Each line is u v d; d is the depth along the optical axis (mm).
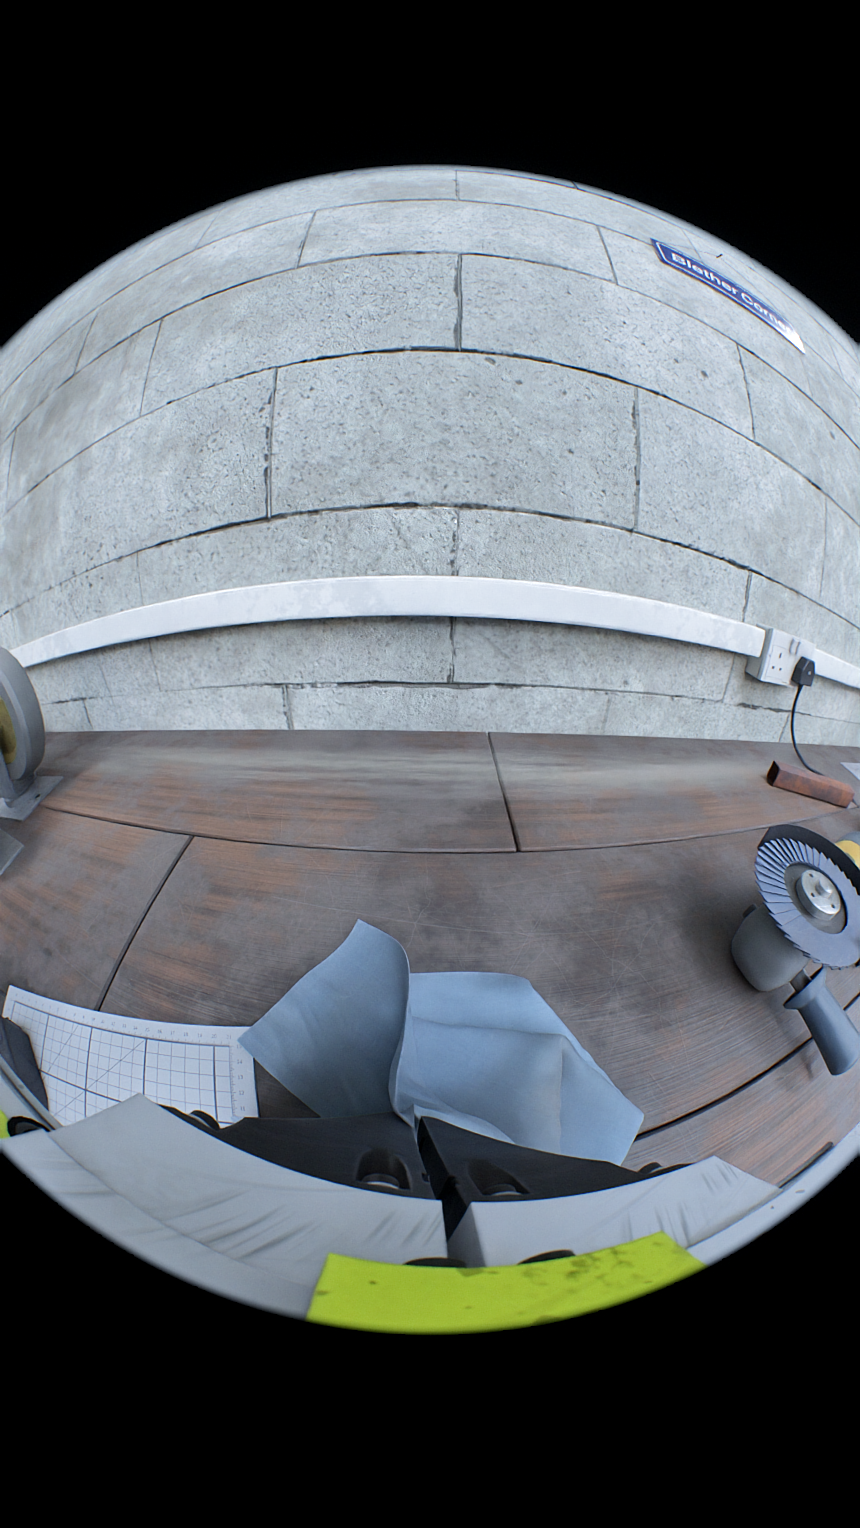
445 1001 177
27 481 218
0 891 163
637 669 446
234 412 266
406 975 160
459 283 168
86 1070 81
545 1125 97
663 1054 130
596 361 228
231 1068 123
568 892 252
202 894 234
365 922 230
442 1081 132
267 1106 110
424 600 380
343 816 328
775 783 357
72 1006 115
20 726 228
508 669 452
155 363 183
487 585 371
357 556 380
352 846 295
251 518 347
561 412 279
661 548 359
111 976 152
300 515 352
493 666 450
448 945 215
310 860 278
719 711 475
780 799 337
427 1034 152
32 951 134
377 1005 167
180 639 421
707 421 245
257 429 285
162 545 350
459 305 195
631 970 187
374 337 224
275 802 341
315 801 346
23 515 254
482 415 289
